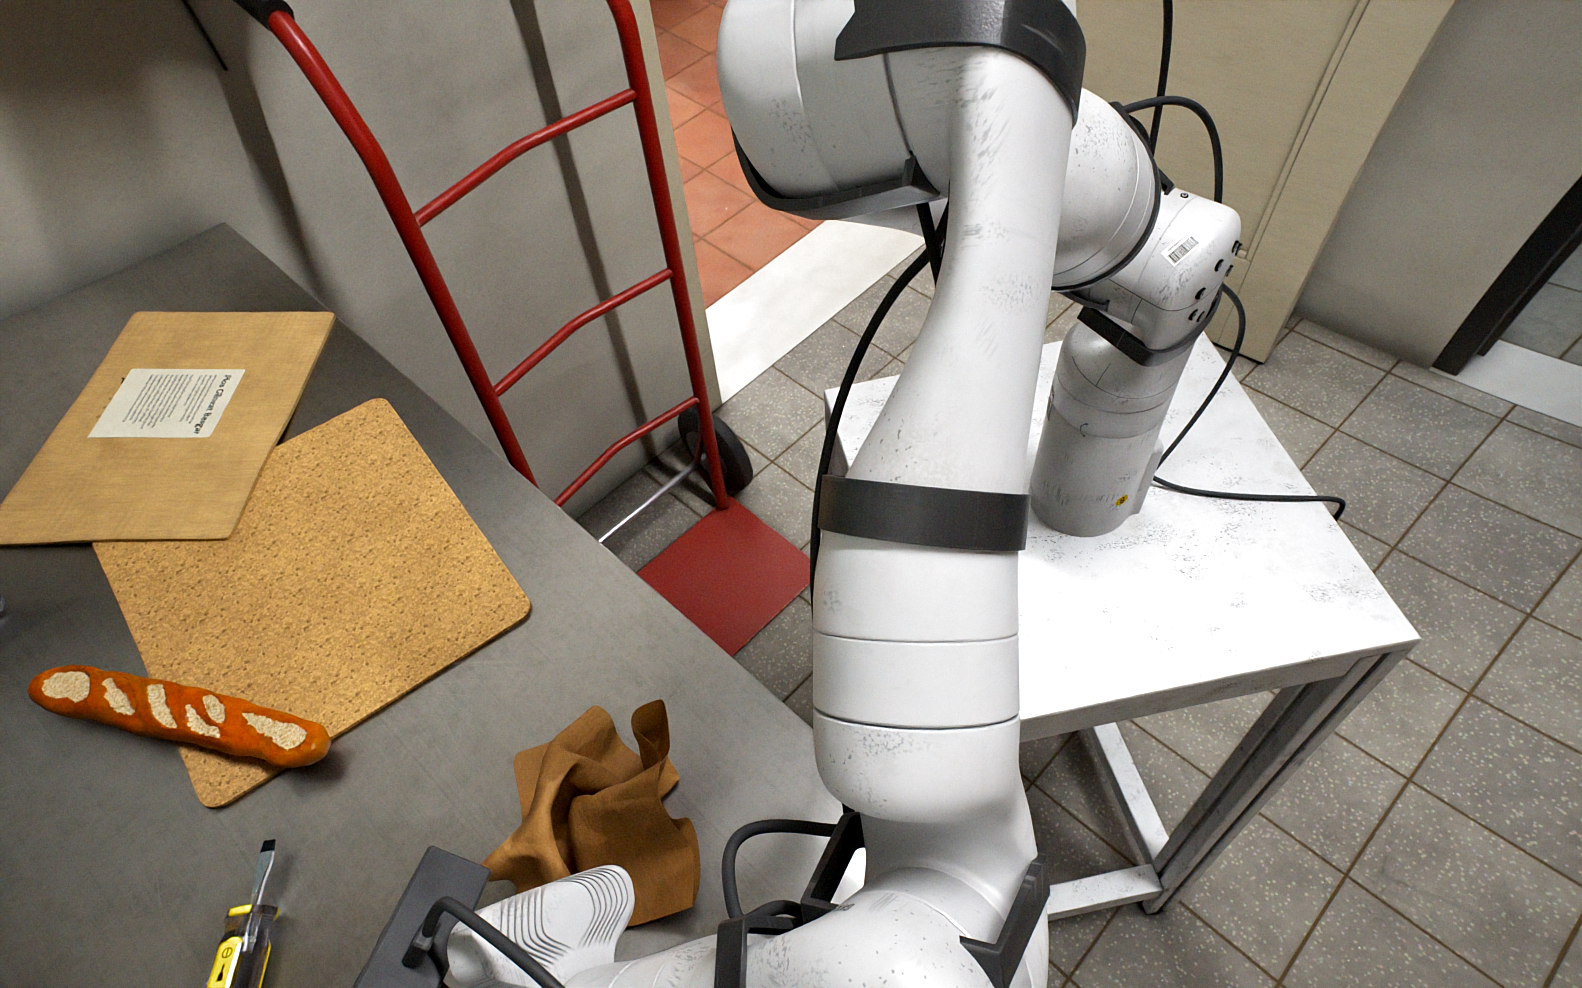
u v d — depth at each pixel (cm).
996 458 31.0
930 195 33.4
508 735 77.7
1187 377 101.1
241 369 103.6
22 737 81.1
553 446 185.0
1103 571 88.3
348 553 88.7
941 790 30.5
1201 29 178.0
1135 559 88.8
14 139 105.4
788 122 32.5
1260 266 198.3
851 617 31.4
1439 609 177.6
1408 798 159.0
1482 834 155.9
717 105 287.1
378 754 77.6
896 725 30.6
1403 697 168.5
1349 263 206.6
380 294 141.3
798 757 74.9
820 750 32.8
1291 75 173.6
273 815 75.4
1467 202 186.2
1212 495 91.9
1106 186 47.2
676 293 152.7
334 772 77.0
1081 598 86.8
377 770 76.8
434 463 95.0
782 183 34.6
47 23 102.8
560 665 81.0
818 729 32.9
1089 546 89.9
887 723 30.7
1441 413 202.8
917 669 30.5
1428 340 205.8
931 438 30.4
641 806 64.7
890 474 30.9
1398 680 170.3
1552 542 184.2
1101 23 188.7
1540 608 176.9
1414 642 82.9
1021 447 32.1
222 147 117.1
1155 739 166.6
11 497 95.1
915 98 30.4
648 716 71.3
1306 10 166.5
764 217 256.0
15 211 108.2
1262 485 92.6
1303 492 91.9
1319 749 164.1
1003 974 30.6
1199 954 147.5
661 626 82.5
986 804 31.4
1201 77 183.2
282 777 77.1
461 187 116.4
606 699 78.9
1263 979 145.4
